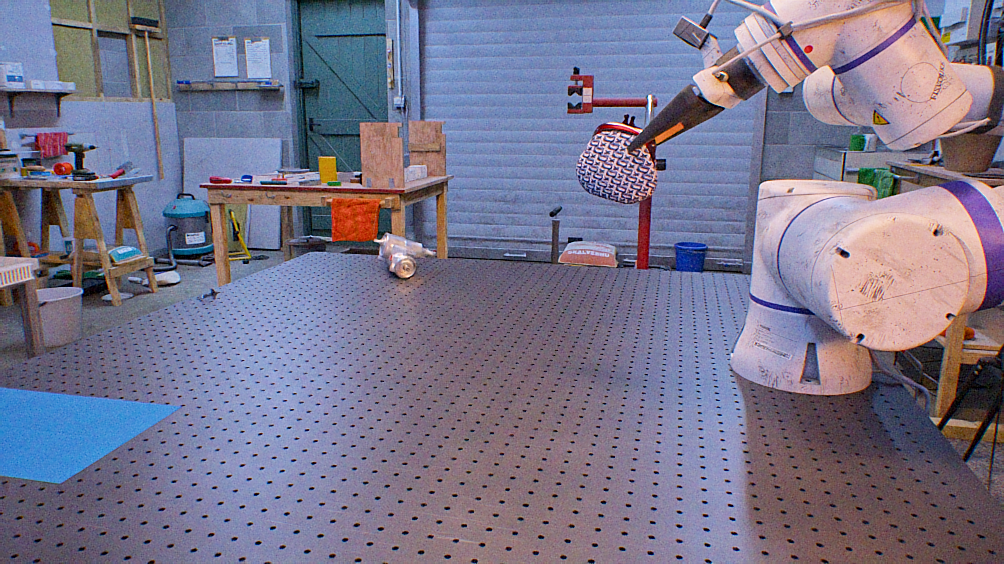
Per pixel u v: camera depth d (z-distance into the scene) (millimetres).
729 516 697
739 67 847
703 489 749
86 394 996
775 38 794
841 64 805
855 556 632
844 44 787
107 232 5338
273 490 745
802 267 858
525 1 5113
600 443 851
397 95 5470
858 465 796
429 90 5396
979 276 777
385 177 3077
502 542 655
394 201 3044
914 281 778
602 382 1043
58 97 4816
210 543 652
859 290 786
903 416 924
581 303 1473
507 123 5299
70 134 4877
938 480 762
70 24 4913
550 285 1625
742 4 846
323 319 1359
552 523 686
